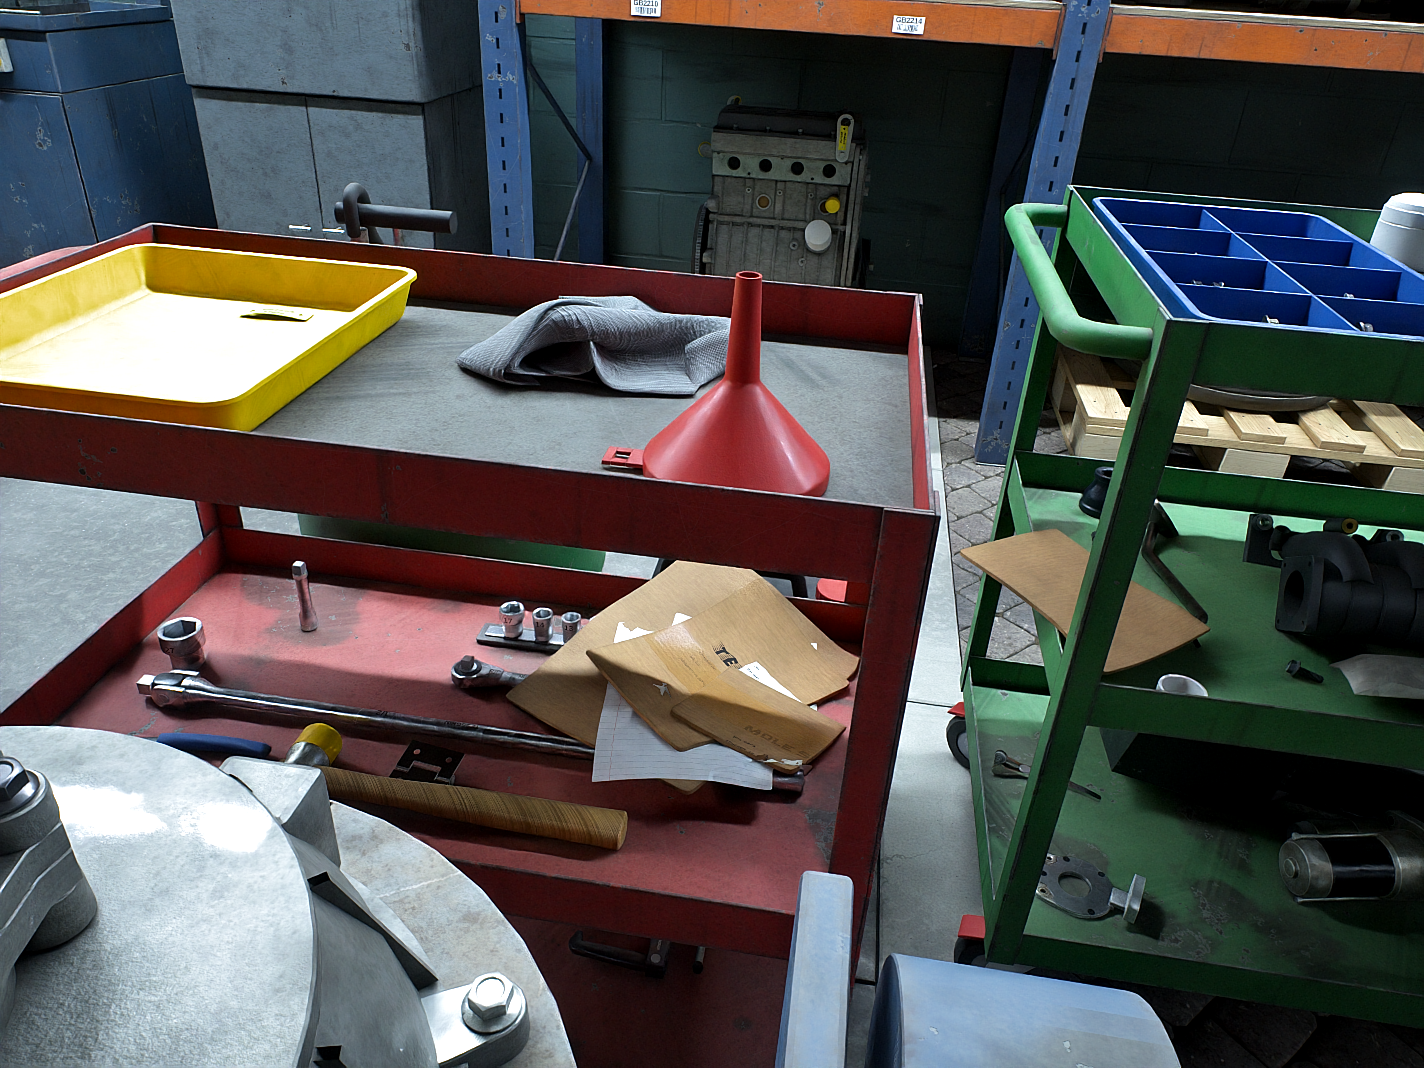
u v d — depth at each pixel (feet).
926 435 2.023
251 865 1.038
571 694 3.042
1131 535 2.736
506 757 2.895
